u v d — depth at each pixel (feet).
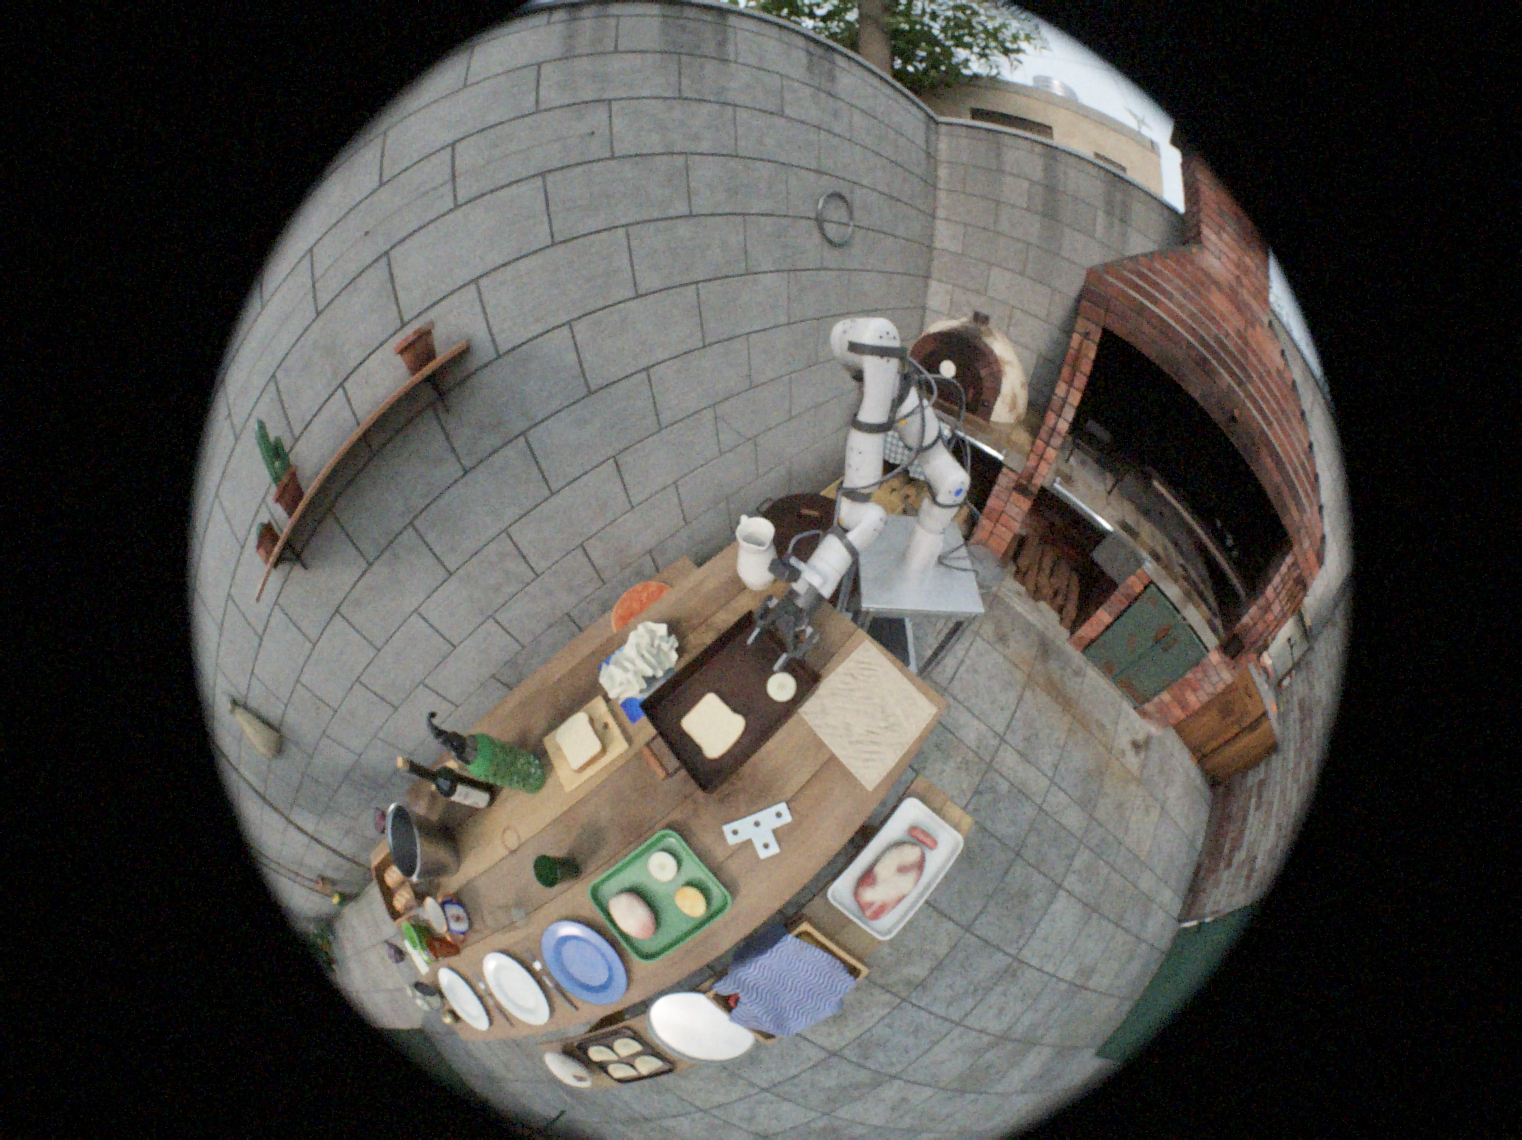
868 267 3.964
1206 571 2.318
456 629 2.555
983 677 4.734
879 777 1.997
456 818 1.541
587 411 2.700
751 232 2.567
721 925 1.410
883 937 1.746
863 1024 1.637
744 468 4.817
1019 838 3.067
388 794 1.912
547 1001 0.688
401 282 0.671
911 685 2.389
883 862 2.190
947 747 4.140
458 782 1.423
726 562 3.187
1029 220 2.622
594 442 2.942
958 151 2.372
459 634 2.607
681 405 3.459
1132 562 3.017
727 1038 1.082
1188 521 2.000
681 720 2.125
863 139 2.100
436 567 2.136
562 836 1.689
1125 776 3.007
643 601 4.036
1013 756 3.870
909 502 7.097
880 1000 1.898
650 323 2.610
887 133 2.095
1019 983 1.377
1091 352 2.361
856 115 1.707
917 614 2.907
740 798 1.962
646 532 4.118
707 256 2.493
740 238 2.551
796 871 1.648
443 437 1.720
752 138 1.642
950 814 2.468
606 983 0.973
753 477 5.074
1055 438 3.507
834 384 5.172
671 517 4.305
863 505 2.047
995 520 5.122
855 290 4.128
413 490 1.668
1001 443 4.208
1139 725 3.477
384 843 0.969
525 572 3.035
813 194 2.564
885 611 2.918
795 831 1.818
